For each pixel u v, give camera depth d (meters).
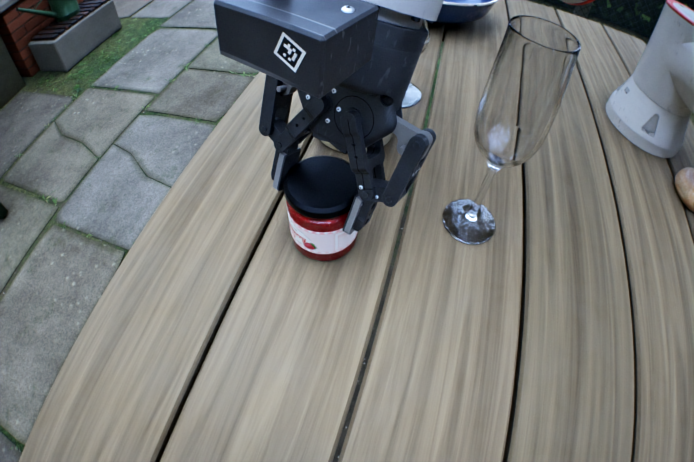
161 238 0.379
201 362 0.312
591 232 0.380
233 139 0.466
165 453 0.256
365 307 0.335
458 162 0.441
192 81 1.842
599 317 0.320
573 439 0.255
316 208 0.300
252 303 0.337
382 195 0.277
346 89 0.255
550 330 0.315
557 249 0.368
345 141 0.274
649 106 0.435
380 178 0.294
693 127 0.518
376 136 0.260
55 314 1.079
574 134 0.480
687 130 0.510
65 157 1.533
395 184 0.267
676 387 0.267
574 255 0.363
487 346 0.310
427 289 0.344
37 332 1.036
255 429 0.272
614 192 0.421
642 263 0.353
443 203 0.404
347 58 0.165
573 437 0.256
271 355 0.309
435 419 0.275
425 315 0.329
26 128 1.698
